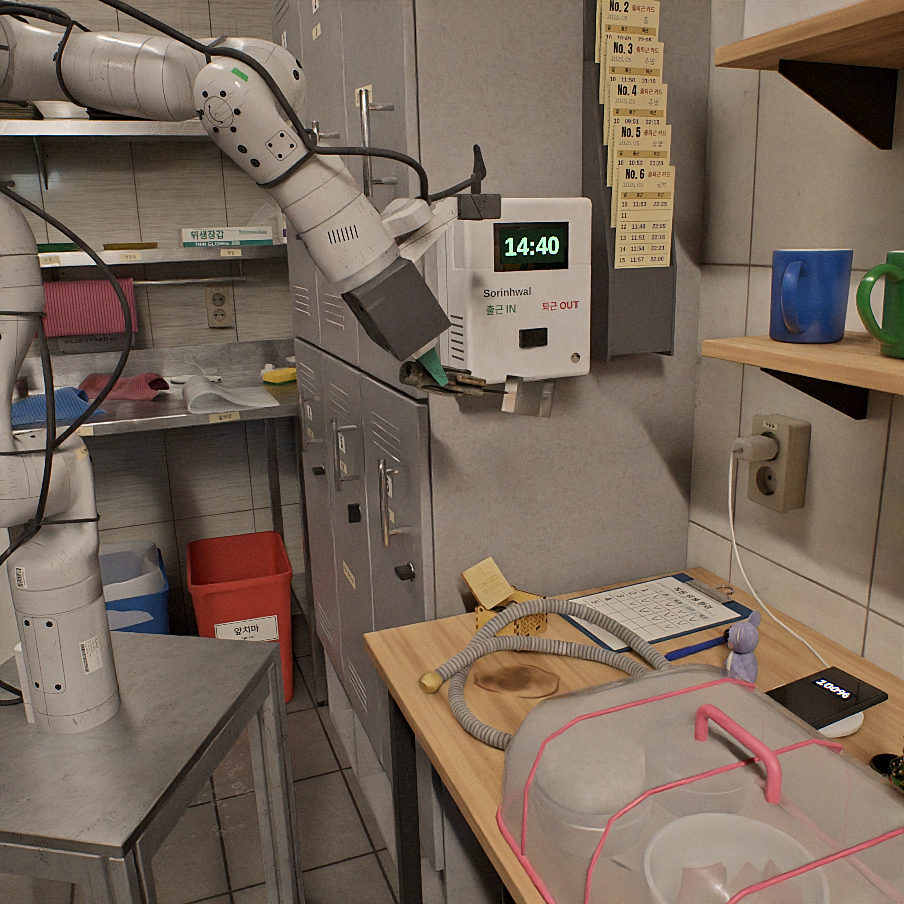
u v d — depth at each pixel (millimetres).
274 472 2623
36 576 841
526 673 977
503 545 1185
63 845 732
